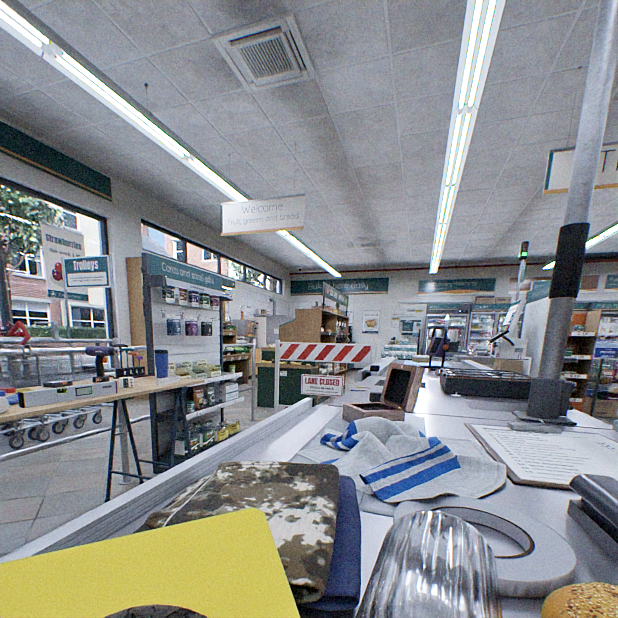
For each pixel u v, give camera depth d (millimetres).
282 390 5186
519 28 2521
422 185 5116
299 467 388
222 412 3525
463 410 882
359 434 508
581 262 717
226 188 4570
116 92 2776
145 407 5135
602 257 714
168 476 385
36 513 2071
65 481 2525
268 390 5262
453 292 10526
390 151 4208
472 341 10248
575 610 195
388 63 2867
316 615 225
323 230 7355
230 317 8559
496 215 6271
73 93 3305
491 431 663
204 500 325
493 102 3307
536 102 3303
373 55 2789
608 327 9344
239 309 8943
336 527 304
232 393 3217
